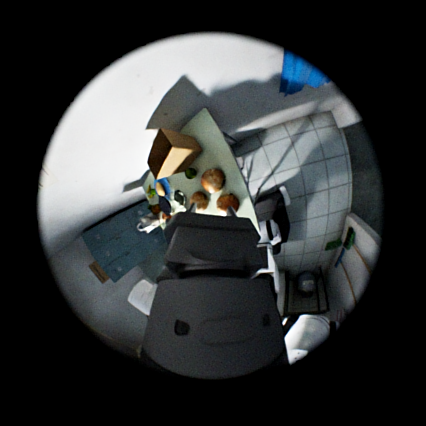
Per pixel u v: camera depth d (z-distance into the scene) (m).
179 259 0.058
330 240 0.608
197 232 0.084
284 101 0.243
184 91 0.159
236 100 0.259
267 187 0.910
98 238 0.712
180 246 0.068
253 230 0.093
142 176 0.663
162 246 1.903
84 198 0.274
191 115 0.299
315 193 0.625
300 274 0.992
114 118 0.115
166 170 0.308
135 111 0.146
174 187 0.533
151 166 0.322
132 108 0.128
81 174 0.158
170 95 0.155
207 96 0.210
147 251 1.311
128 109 0.122
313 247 0.788
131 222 1.212
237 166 0.315
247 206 0.360
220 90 0.189
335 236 0.551
